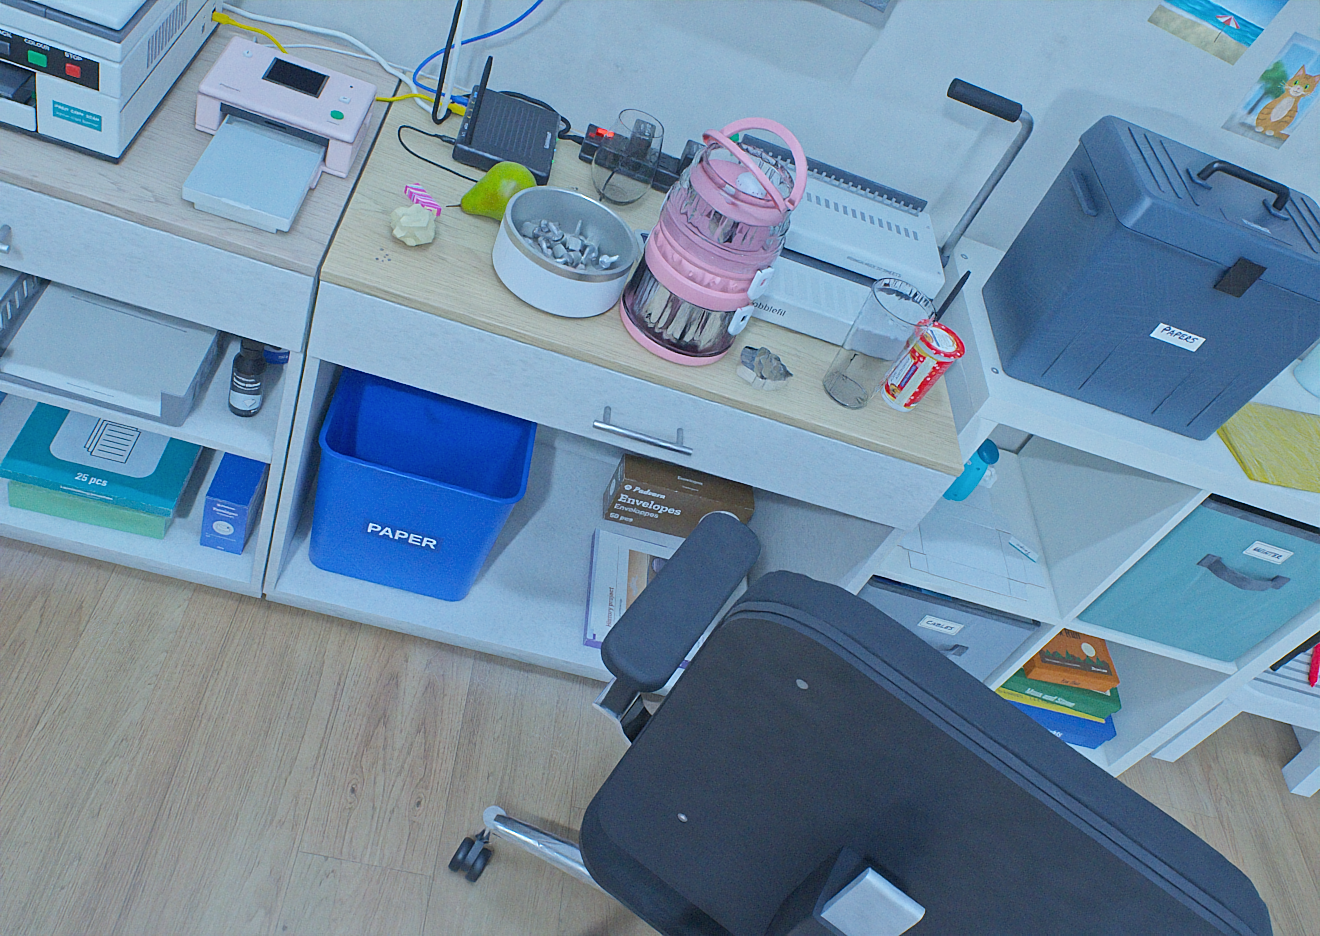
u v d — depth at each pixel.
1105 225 1.355
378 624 1.788
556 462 2.075
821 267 1.529
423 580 1.737
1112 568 1.717
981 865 0.838
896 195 1.642
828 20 1.518
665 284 1.278
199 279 1.246
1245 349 1.452
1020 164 1.664
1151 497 1.675
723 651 0.842
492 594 1.823
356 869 1.528
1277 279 1.366
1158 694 2.049
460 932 1.523
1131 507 1.714
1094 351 1.466
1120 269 1.368
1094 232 1.375
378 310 1.268
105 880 1.407
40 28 1.107
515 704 1.790
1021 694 2.076
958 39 1.531
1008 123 1.617
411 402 1.749
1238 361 1.467
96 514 1.626
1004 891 0.845
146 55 1.204
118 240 1.212
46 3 1.090
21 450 1.574
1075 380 1.504
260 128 1.335
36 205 1.184
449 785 1.658
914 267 1.543
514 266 1.288
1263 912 0.745
